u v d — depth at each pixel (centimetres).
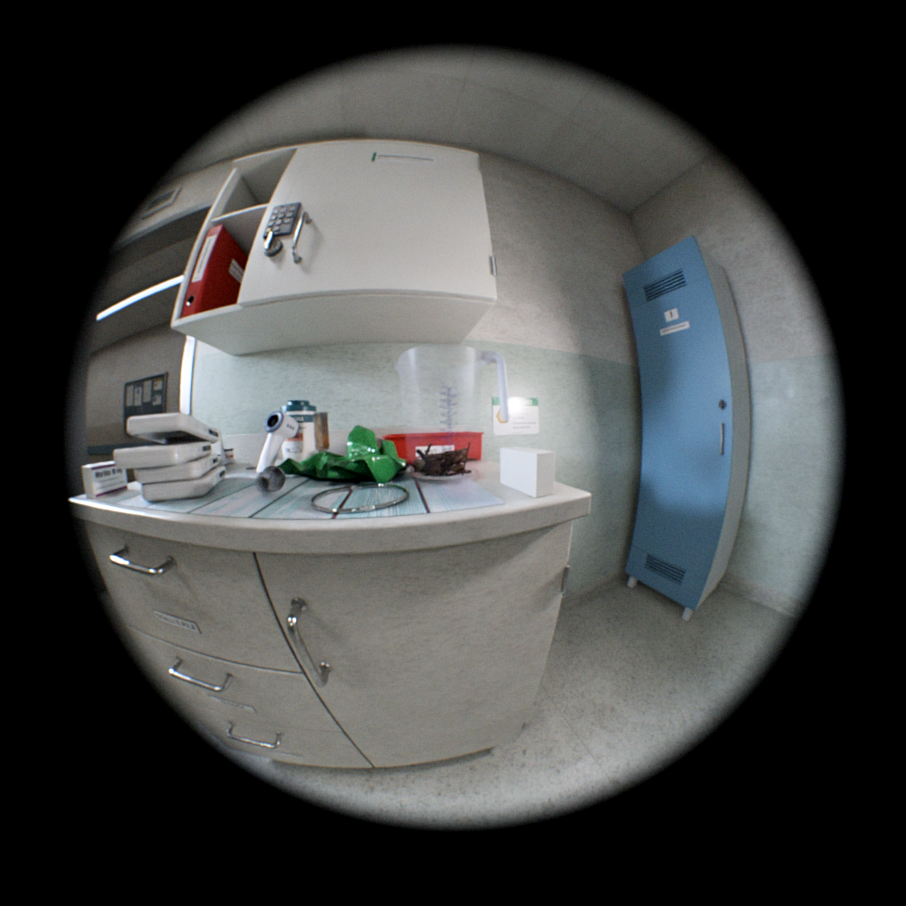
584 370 95.7
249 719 16.0
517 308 86.4
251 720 16.3
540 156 79.3
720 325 52.7
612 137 51.7
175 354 174.5
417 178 42.3
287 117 35.9
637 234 109.7
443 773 25.9
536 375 89.3
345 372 72.1
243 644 17.8
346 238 39.8
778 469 49.9
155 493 16.2
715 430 61.6
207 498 21.8
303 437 56.1
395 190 41.3
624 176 76.3
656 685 39.3
